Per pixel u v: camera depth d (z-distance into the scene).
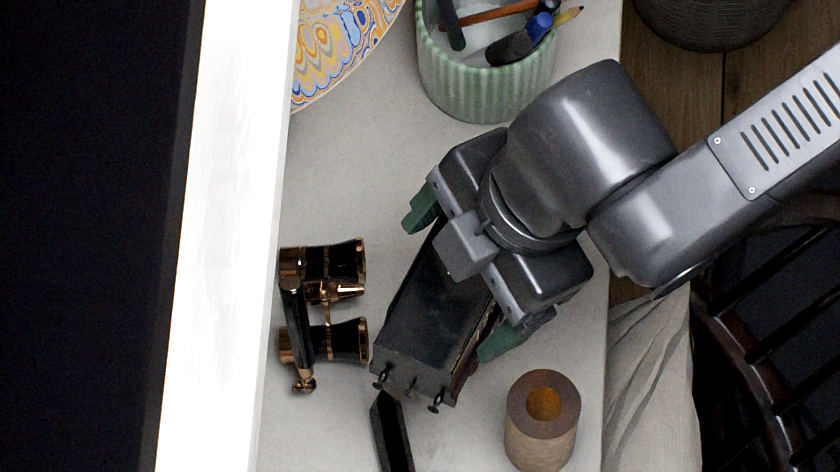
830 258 2.398
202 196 1.161
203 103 1.177
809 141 1.368
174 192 0.817
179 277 1.147
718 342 1.919
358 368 1.791
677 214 1.391
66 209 0.802
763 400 1.900
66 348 0.786
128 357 0.784
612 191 1.399
